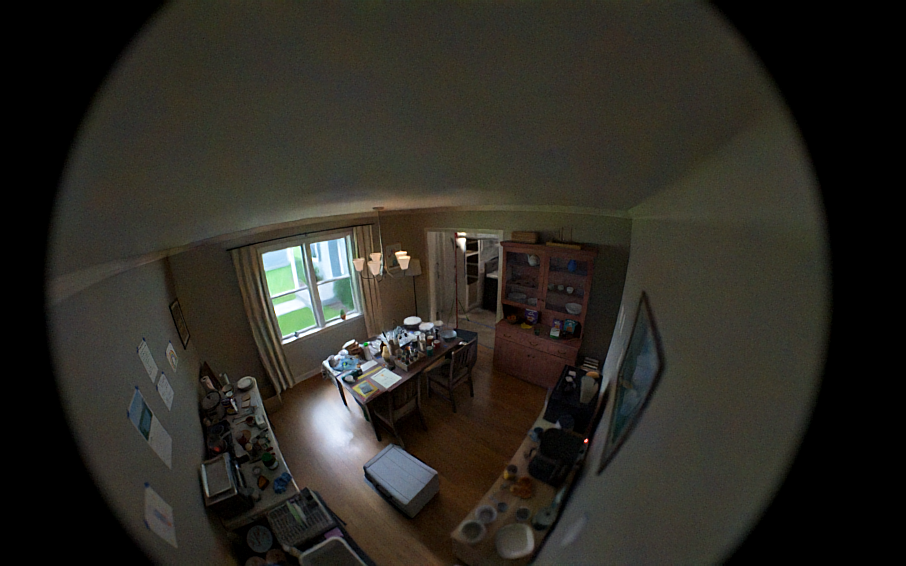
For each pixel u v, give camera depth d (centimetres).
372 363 259.9
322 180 51.0
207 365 199.7
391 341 282.7
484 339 443.5
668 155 20.1
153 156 8.5
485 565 73.5
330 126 20.6
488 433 236.5
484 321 517.4
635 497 24.6
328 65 9.9
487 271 554.8
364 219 372.7
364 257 374.5
